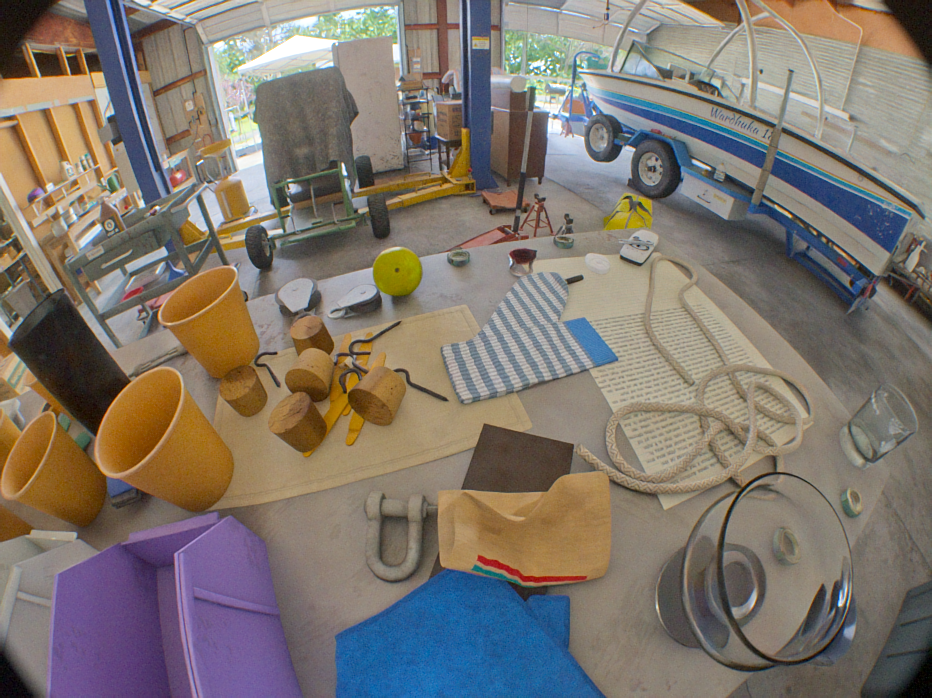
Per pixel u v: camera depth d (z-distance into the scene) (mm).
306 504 272
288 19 3584
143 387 240
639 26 4969
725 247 2477
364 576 231
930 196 1526
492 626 189
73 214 1848
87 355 236
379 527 248
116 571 149
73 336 214
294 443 286
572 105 5000
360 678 167
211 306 305
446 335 420
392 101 3119
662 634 184
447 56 5094
